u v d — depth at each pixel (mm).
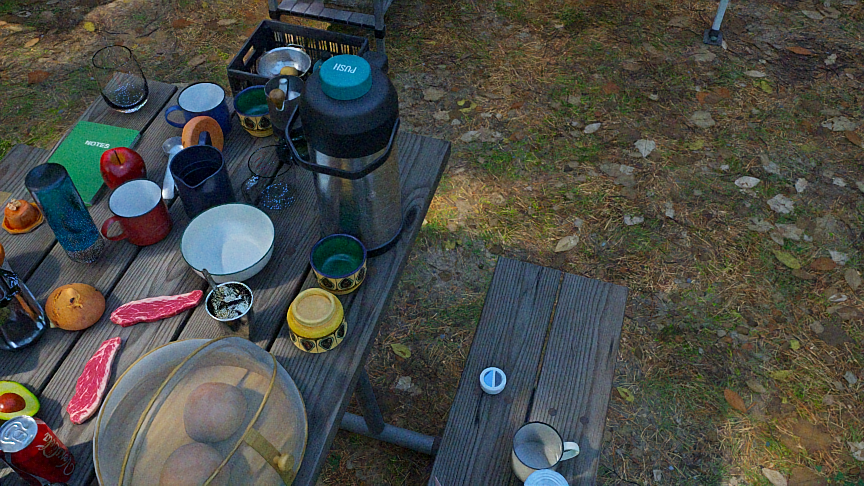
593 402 1447
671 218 2312
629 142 2522
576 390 1464
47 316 1187
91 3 3040
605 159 2472
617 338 1537
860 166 2448
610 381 1475
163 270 1263
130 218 1236
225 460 907
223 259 1273
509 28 2925
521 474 1328
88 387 1114
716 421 1892
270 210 1346
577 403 1446
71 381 1133
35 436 950
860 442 1854
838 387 1950
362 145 1075
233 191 1333
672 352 2019
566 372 1488
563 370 1491
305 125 1083
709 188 2390
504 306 1587
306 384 1128
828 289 2144
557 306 1587
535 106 2640
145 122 1492
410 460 1832
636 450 1845
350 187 1141
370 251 1261
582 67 2771
